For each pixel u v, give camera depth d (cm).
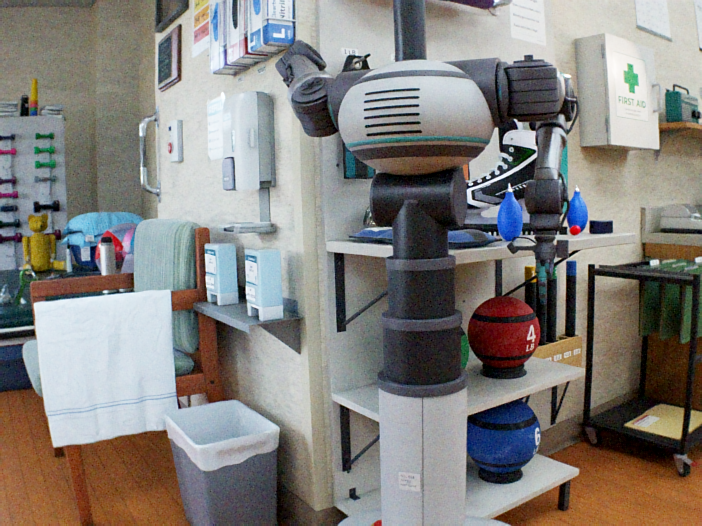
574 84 203.6
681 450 175.8
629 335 232.5
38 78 513.7
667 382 226.1
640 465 189.2
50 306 150.6
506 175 144.8
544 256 104.2
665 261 200.7
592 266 204.4
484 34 175.1
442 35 165.9
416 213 96.3
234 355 190.3
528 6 185.8
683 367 219.9
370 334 157.8
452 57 168.3
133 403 164.4
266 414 174.0
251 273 147.5
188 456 150.0
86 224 368.8
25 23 499.6
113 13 514.3
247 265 149.5
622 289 227.1
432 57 164.2
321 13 143.9
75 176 542.6
